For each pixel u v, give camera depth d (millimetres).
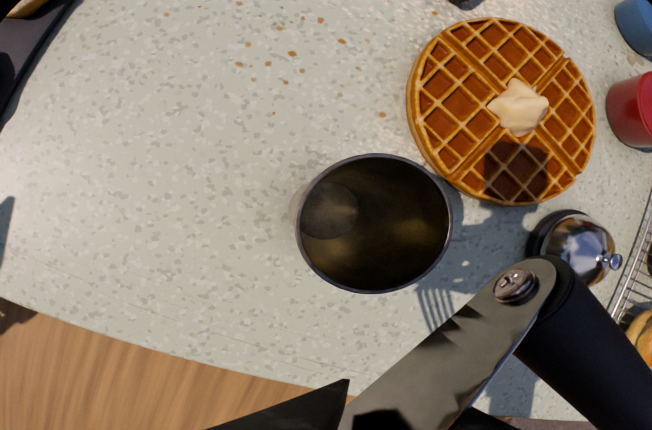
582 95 291
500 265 305
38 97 214
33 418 321
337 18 252
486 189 280
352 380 288
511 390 327
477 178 274
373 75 263
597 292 336
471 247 296
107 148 230
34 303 229
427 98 259
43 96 214
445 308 298
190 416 360
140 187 238
